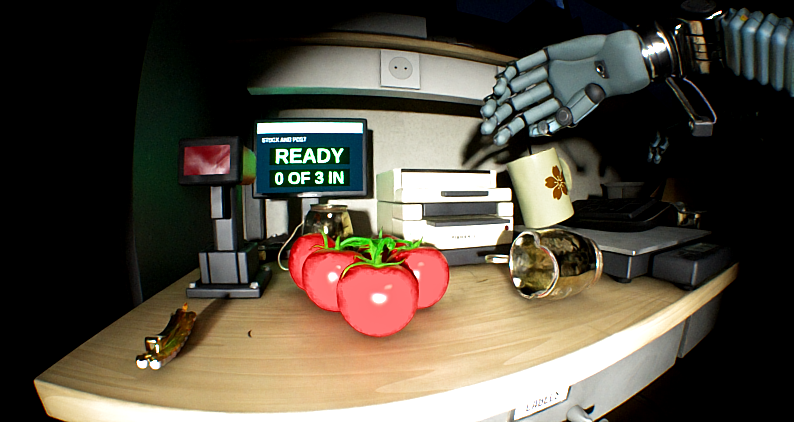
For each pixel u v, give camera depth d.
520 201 0.510
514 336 0.209
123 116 0.281
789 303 0.782
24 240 0.231
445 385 0.154
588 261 0.249
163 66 0.339
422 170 0.874
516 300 0.286
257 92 0.540
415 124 0.863
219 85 0.611
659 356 0.259
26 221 0.232
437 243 0.420
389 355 0.192
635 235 0.365
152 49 0.298
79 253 0.266
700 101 1.409
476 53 0.601
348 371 0.171
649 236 0.346
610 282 0.307
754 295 1.074
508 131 0.348
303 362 0.178
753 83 1.034
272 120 0.587
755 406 0.563
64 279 0.257
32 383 0.220
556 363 0.166
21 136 0.222
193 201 0.496
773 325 0.860
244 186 0.750
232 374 0.154
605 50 0.241
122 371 0.126
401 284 0.204
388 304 0.197
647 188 0.811
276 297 0.306
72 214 0.262
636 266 0.284
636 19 1.297
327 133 0.618
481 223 0.396
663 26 0.191
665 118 0.875
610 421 0.591
